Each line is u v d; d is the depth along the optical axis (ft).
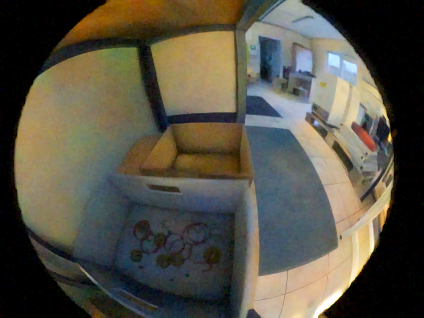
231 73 1.557
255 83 11.461
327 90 2.012
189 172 0.886
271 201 1.772
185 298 0.526
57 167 0.476
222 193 0.842
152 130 2.242
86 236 0.531
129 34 0.611
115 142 1.320
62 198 0.504
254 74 10.873
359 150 1.130
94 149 0.977
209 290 0.592
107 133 1.157
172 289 0.598
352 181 1.376
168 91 1.914
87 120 0.810
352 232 0.509
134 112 1.631
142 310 0.192
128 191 1.079
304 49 5.125
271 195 1.856
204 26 0.888
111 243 0.807
